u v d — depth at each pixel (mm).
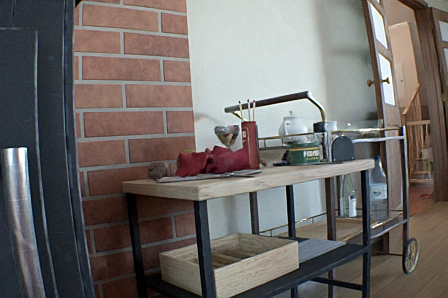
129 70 1045
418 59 5610
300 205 1972
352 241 1499
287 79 1960
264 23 1884
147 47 1083
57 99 347
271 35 1909
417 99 5522
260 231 1790
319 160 1117
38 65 335
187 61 1168
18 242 254
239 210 1718
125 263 1005
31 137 305
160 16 1115
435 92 3478
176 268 914
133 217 986
